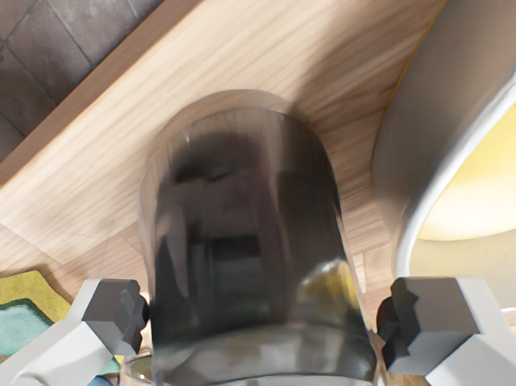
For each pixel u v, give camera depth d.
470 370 0.055
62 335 0.069
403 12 0.081
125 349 0.081
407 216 0.087
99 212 0.135
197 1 0.082
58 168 0.117
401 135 0.094
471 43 0.069
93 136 0.107
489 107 0.061
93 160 0.115
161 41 0.087
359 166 0.121
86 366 0.078
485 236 0.151
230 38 0.085
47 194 0.127
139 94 0.097
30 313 0.160
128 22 0.684
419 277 0.062
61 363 0.071
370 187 0.130
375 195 0.123
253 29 0.084
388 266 0.176
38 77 0.766
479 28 0.067
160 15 0.099
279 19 0.082
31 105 0.820
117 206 0.133
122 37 0.706
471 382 0.056
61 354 0.070
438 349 0.058
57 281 0.177
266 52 0.089
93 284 0.078
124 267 0.168
